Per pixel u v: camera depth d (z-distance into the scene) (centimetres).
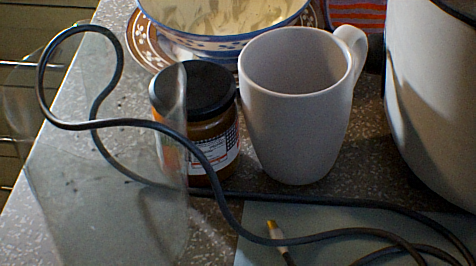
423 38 64.8
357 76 76.7
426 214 71.7
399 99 71.6
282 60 75.0
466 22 60.3
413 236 70.2
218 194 61.9
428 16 63.4
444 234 69.6
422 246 68.8
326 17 88.3
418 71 67.0
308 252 69.7
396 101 72.4
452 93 64.6
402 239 68.7
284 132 69.7
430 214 71.7
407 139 72.0
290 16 80.7
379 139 78.7
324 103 68.2
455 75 63.5
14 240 72.6
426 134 69.1
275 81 76.0
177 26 88.3
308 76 75.8
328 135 70.7
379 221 71.4
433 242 69.7
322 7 89.0
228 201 74.4
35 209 74.9
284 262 69.0
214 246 71.1
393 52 71.1
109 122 59.0
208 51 82.0
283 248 69.0
